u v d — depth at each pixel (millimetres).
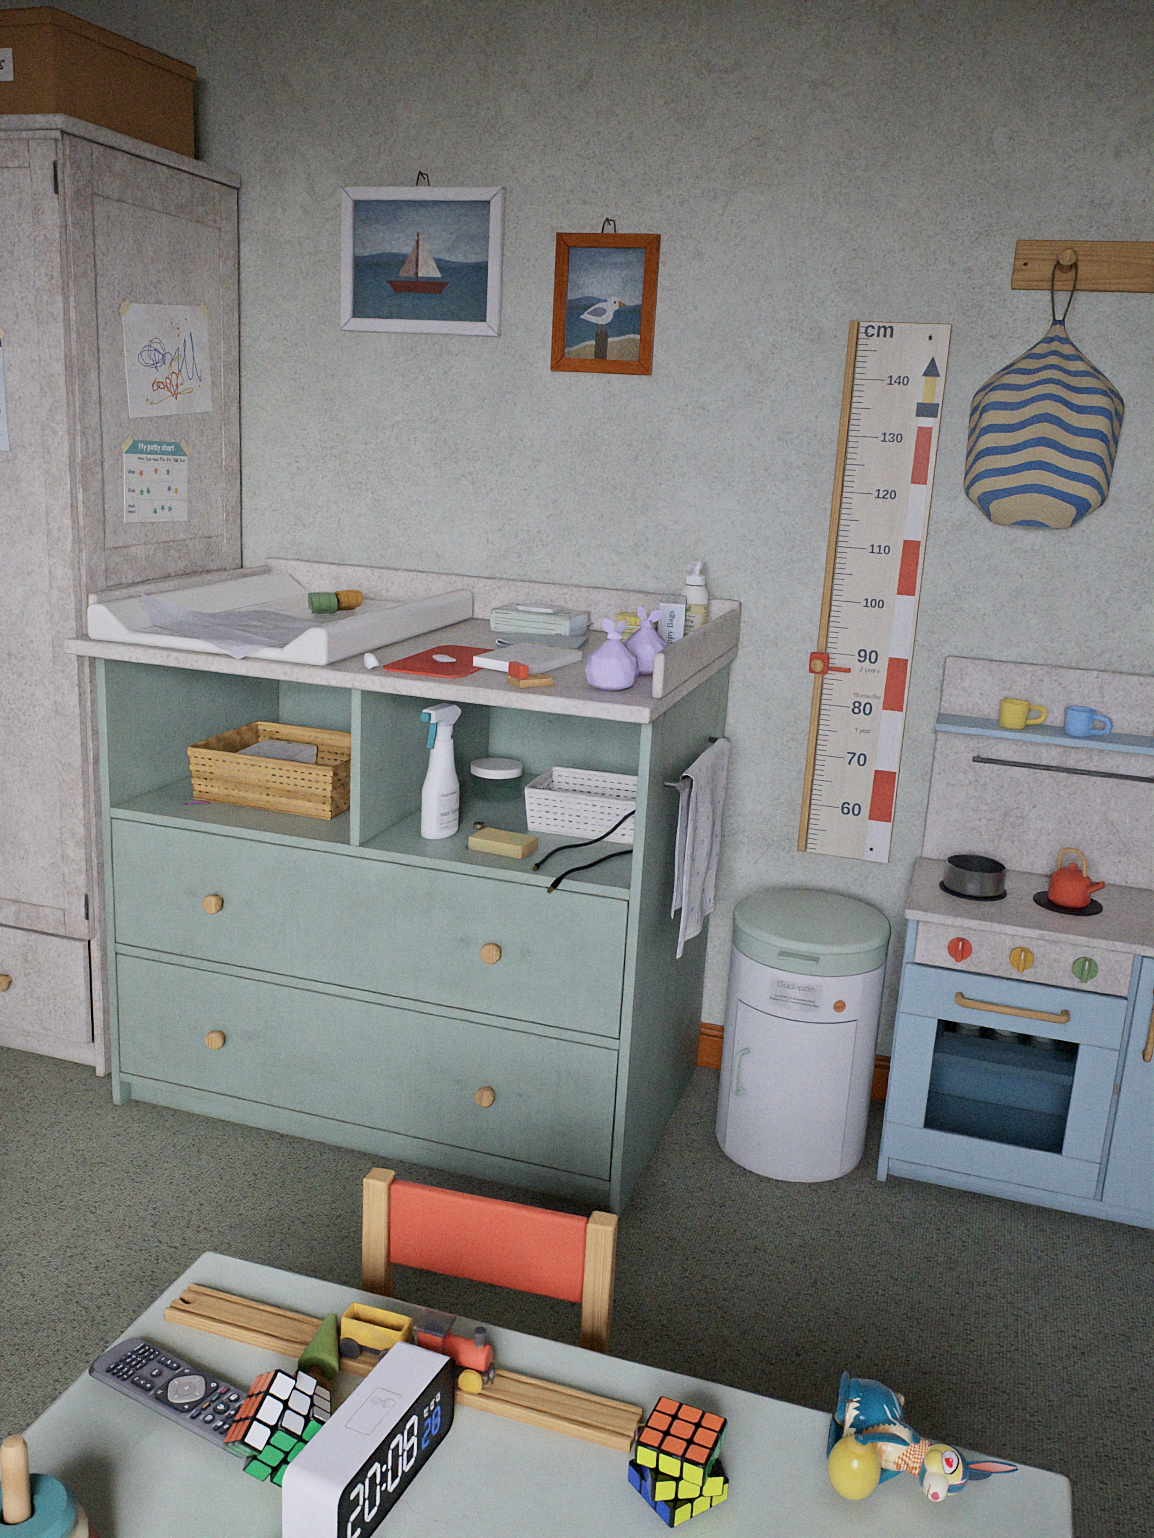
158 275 2466
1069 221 2251
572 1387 1133
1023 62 2219
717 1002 2772
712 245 2436
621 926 2116
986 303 2319
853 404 2410
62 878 2515
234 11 2611
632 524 2599
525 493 2651
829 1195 2350
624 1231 2213
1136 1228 2302
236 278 2701
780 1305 2047
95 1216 2174
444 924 2213
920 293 2348
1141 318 2251
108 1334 1903
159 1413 1063
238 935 2346
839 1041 2320
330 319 2694
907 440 2396
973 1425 1820
